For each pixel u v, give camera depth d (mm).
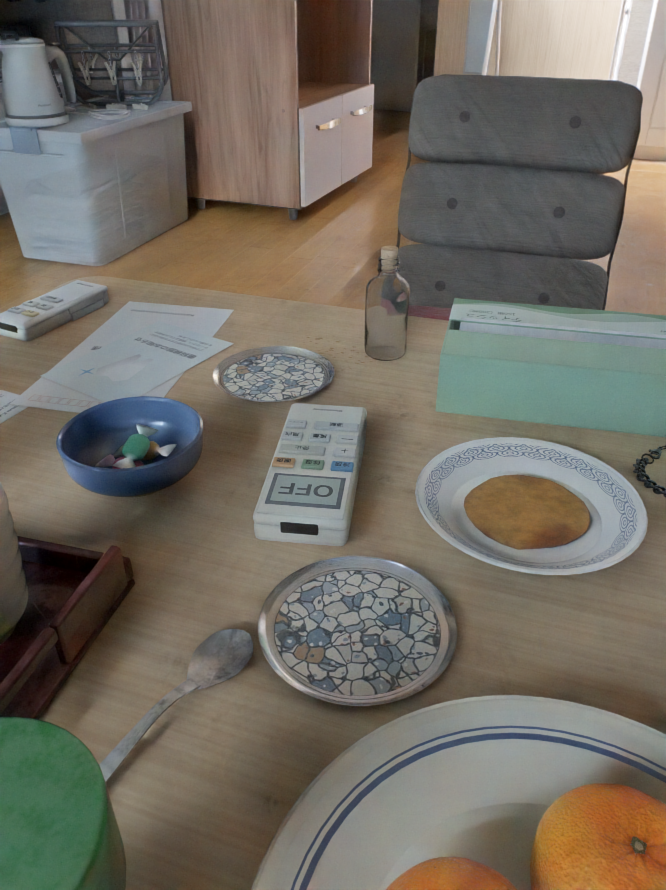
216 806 315
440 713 325
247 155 2373
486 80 1492
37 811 194
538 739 320
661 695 363
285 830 280
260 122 2300
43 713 356
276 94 2236
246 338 723
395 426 581
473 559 448
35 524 478
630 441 561
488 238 1545
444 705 327
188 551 455
